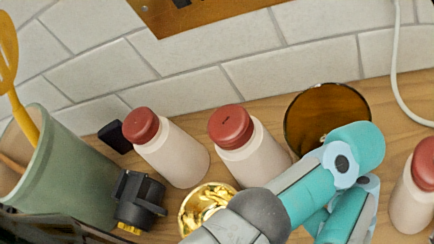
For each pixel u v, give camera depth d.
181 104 0.425
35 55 0.352
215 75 0.370
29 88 0.415
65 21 0.305
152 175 0.419
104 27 0.313
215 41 0.323
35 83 0.404
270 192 0.116
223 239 0.101
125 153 0.459
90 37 0.326
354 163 0.128
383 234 0.260
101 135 0.418
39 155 0.291
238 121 0.262
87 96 0.424
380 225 0.266
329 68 0.340
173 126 0.343
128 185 0.353
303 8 0.275
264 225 0.107
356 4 0.260
